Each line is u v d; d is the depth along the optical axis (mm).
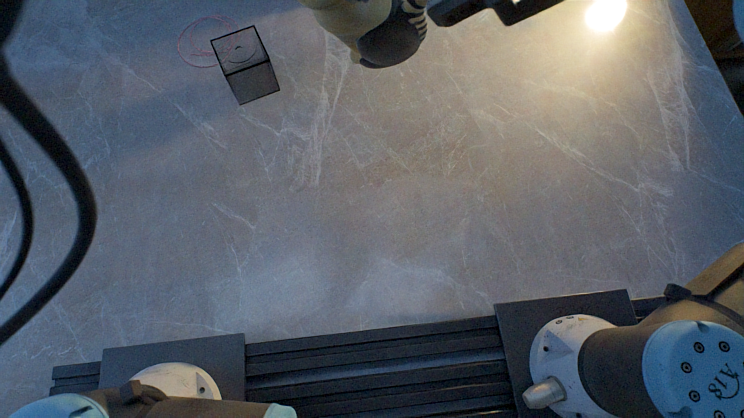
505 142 649
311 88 687
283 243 593
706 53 708
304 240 594
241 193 621
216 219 606
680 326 312
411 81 690
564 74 694
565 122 661
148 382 417
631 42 717
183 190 623
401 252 587
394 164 636
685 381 295
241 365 492
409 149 645
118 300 566
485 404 518
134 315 559
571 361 425
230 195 620
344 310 560
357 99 678
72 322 556
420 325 513
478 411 488
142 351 499
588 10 743
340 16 302
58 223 605
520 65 701
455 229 599
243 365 492
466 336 515
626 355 342
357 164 637
